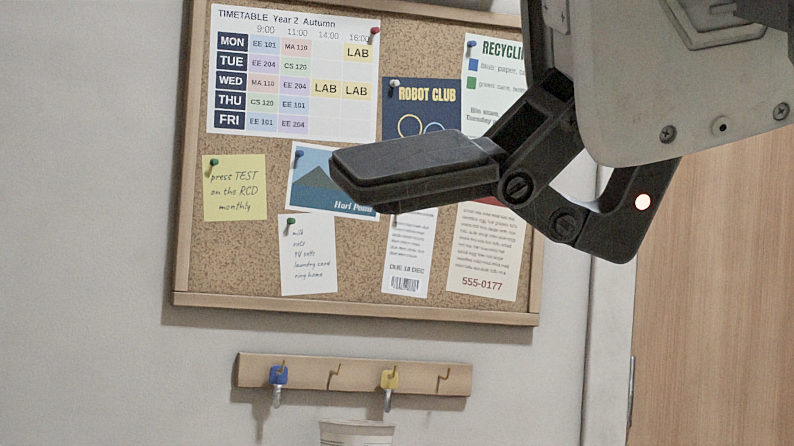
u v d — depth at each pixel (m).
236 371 2.255
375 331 2.328
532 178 0.533
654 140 0.526
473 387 2.380
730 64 0.525
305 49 2.280
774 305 2.557
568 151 0.534
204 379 2.244
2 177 2.152
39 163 2.168
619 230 0.555
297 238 2.275
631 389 2.460
